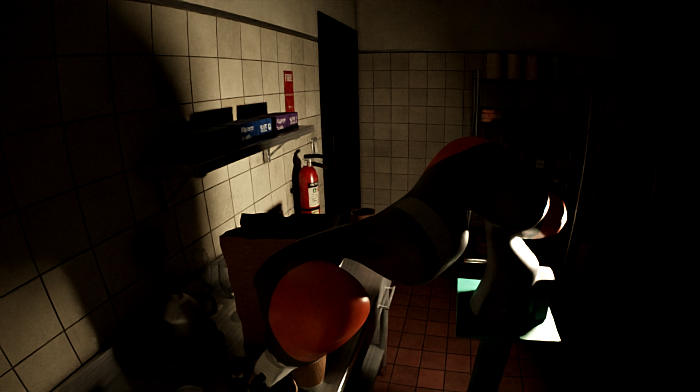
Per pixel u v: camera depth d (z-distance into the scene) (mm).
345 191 2810
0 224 464
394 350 1970
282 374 525
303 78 1832
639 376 1457
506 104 2598
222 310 1033
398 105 2854
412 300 2473
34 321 524
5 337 452
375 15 2657
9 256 481
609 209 2583
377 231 473
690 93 2054
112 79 710
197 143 837
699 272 1946
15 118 481
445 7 2485
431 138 2865
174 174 801
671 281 2100
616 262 2332
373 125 2970
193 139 821
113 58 701
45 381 525
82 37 602
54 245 588
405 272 471
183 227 1021
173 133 950
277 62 1535
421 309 2360
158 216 913
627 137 2316
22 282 506
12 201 489
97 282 702
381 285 1187
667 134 2228
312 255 479
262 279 439
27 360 492
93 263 692
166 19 849
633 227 2553
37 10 478
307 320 371
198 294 1064
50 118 561
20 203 507
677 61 2019
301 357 422
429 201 493
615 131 2380
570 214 2706
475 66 2574
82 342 642
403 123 2894
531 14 2308
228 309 1040
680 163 2252
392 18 2629
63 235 611
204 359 815
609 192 2542
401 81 2782
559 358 1741
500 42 2455
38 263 547
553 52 2353
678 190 2323
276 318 395
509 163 541
